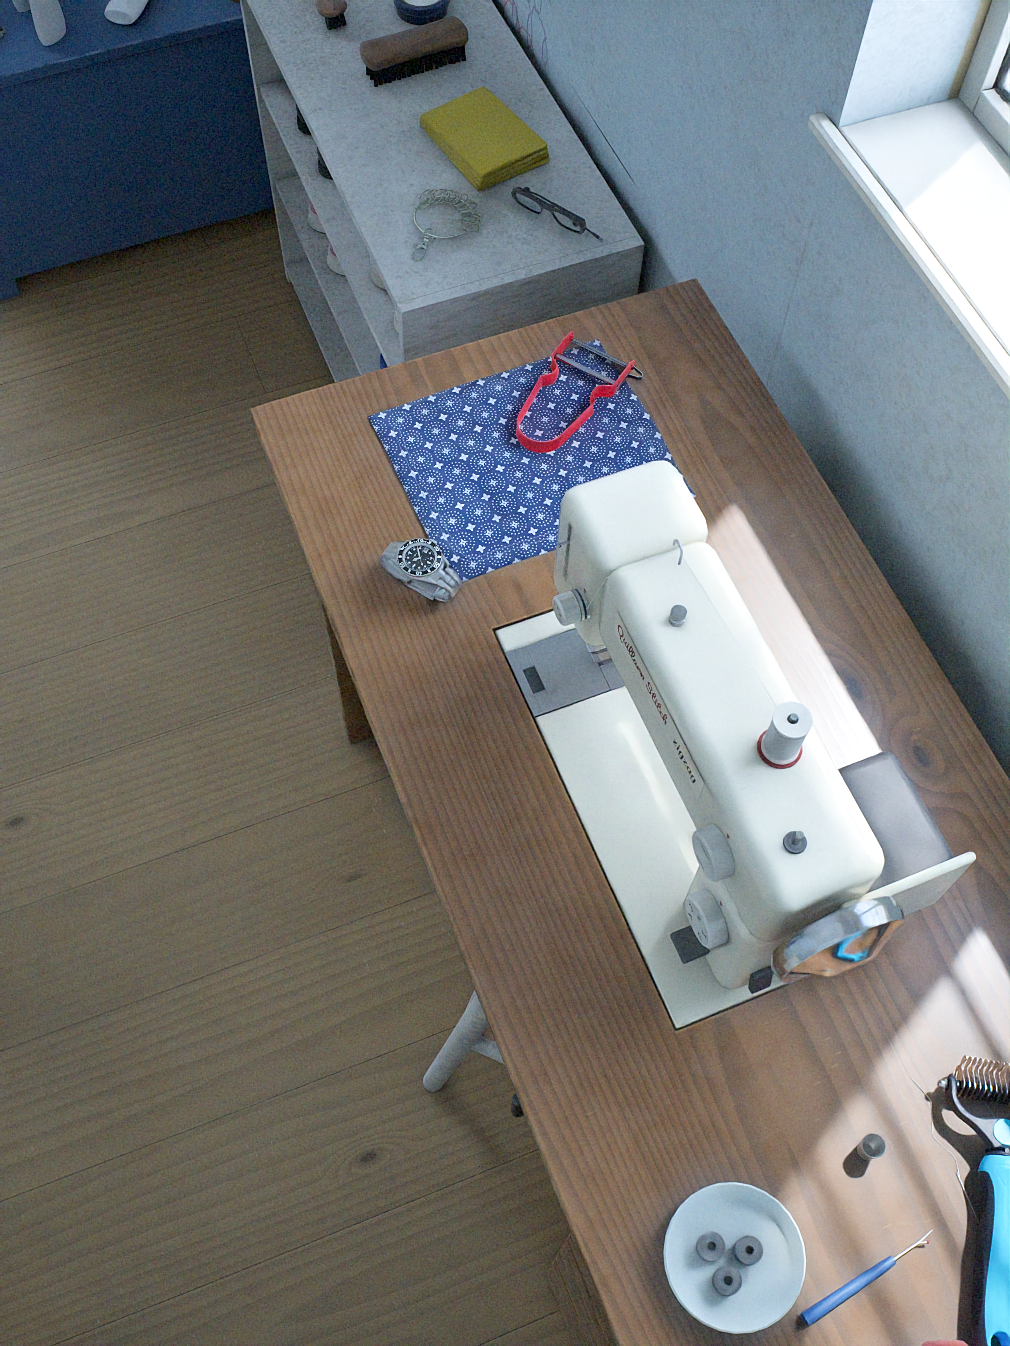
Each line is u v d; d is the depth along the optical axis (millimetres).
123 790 1963
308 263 2402
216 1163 1719
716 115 1399
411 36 1763
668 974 1077
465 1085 1773
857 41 1117
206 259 2466
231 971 1839
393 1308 1641
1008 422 1098
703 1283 965
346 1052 1790
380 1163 1723
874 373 1274
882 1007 1067
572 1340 1540
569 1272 1285
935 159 1170
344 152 1720
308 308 2351
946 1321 958
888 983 1077
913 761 1170
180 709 2027
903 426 1256
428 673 1203
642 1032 1055
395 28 1841
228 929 1867
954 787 1159
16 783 1965
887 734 1182
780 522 1287
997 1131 997
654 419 1344
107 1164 1715
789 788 923
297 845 1928
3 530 2175
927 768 1167
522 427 1334
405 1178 1715
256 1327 1628
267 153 2180
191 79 2171
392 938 1866
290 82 1784
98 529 2179
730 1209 990
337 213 1933
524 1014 1060
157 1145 1728
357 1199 1702
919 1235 986
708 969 1080
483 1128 1747
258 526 2187
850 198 1211
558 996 1067
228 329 2386
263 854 1920
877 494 1346
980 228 1131
